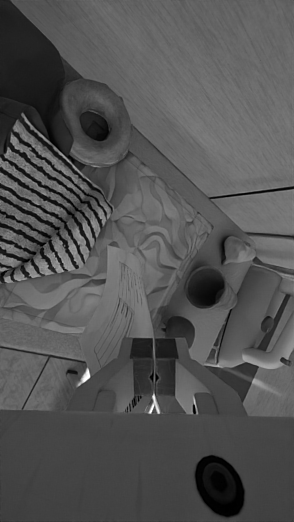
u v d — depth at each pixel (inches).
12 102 7.64
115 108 10.24
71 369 50.08
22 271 9.41
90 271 12.49
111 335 6.08
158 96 15.03
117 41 12.68
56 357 47.82
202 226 16.12
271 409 40.25
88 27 12.73
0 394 43.31
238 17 9.10
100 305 7.76
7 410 2.03
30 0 12.88
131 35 11.96
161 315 15.77
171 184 14.22
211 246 17.14
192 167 21.22
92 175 11.58
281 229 24.31
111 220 12.57
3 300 10.53
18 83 9.24
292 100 11.14
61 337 12.35
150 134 19.49
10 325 10.91
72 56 15.36
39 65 9.51
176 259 14.89
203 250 16.78
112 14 11.41
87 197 11.30
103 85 9.88
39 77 9.57
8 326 10.87
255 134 14.15
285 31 8.82
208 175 21.19
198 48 10.96
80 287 12.36
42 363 46.45
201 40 10.56
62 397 50.19
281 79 10.49
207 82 12.40
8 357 42.85
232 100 12.70
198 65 11.75
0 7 8.20
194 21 9.97
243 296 20.04
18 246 9.40
